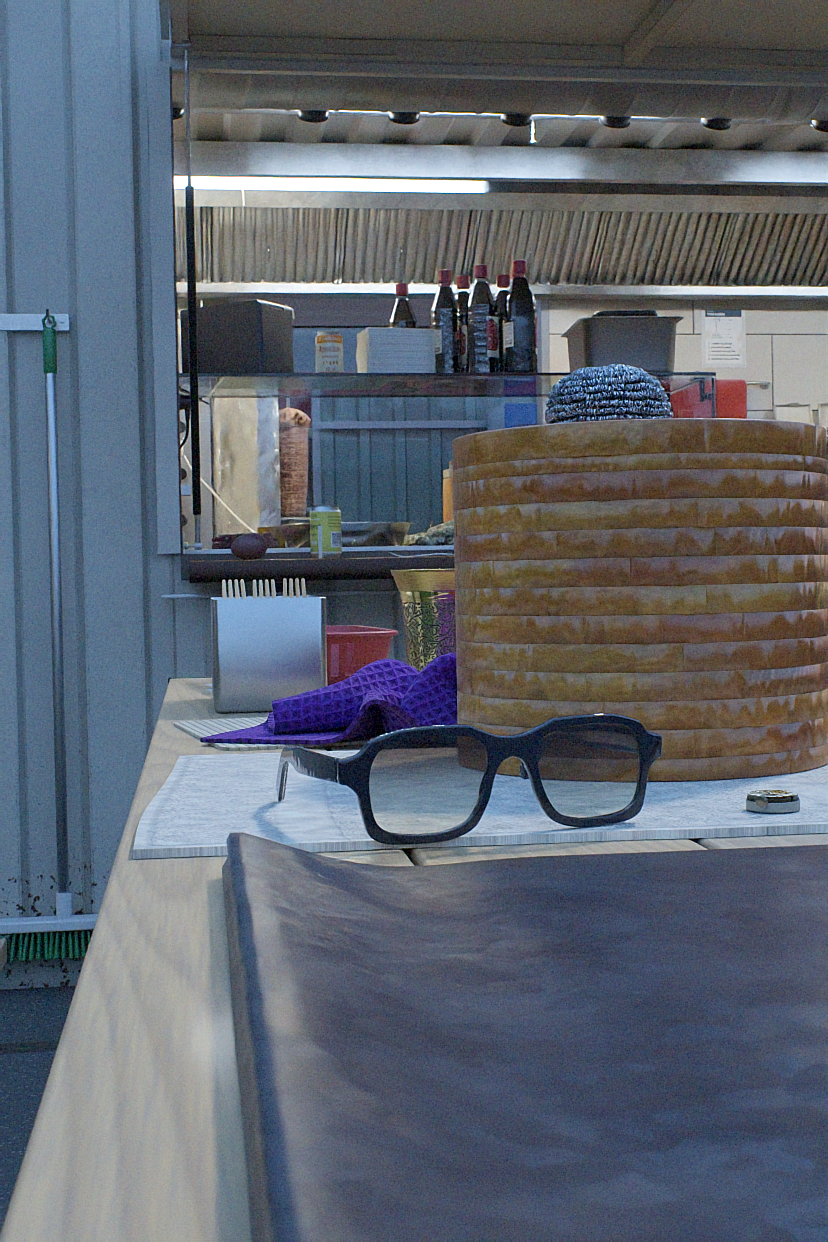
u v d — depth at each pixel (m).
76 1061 0.382
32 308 3.474
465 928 0.516
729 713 0.843
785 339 6.251
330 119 5.148
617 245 5.893
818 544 0.886
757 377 6.239
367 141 5.336
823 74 3.685
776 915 0.520
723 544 0.840
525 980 0.448
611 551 0.840
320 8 3.295
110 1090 0.360
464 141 5.439
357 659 1.664
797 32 3.500
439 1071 0.352
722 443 0.839
